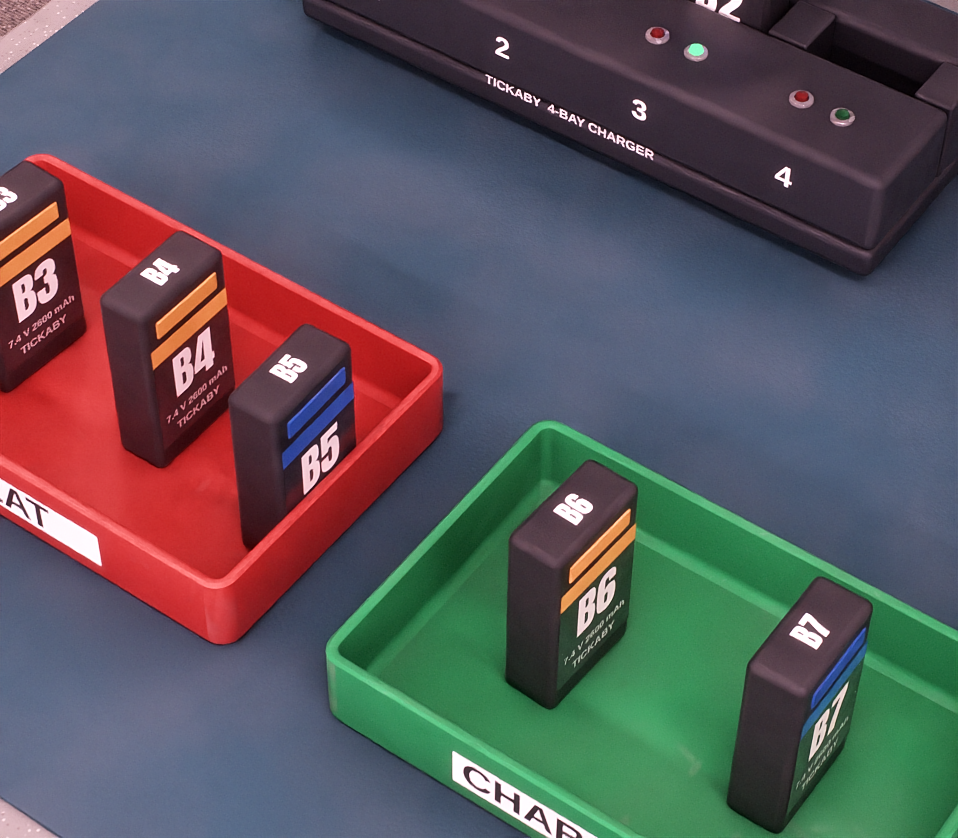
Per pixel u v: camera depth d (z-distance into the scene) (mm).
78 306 898
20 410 886
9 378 885
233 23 1046
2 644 818
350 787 780
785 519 859
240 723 797
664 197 973
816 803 773
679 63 939
